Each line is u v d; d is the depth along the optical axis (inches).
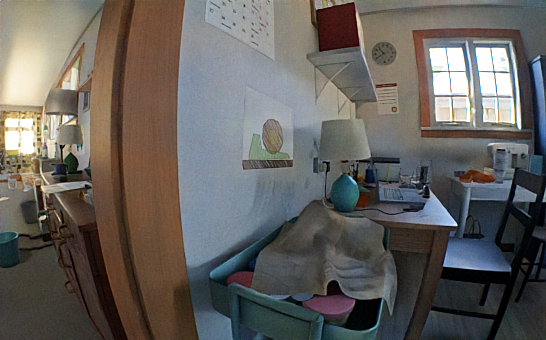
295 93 31.99
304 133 35.19
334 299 11.55
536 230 31.63
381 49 74.38
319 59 35.84
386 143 77.16
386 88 75.75
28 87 127.09
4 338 18.70
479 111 57.51
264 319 11.49
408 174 73.12
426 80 66.90
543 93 38.16
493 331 22.28
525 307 25.53
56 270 48.56
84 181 39.88
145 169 12.02
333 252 17.40
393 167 55.98
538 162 36.77
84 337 28.88
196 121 16.32
